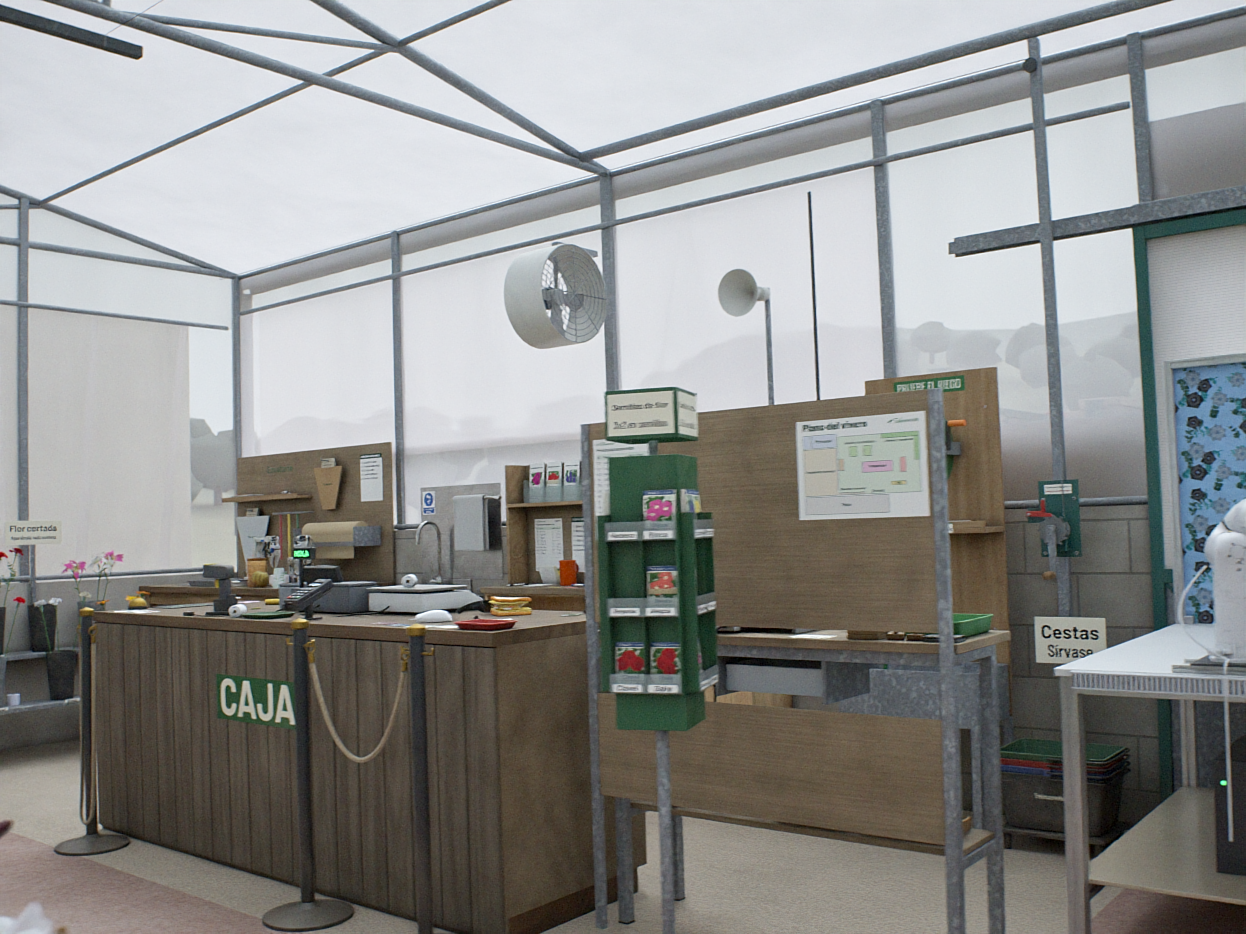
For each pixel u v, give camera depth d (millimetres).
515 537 6122
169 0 4777
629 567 2826
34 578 6797
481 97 5328
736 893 3744
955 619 3163
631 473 2833
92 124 5988
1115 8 4223
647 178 5881
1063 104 4577
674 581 2775
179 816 4381
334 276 7453
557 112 5470
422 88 5363
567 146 5772
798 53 4793
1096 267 4490
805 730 3041
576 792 3588
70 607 6987
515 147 5511
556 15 4681
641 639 2810
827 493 3014
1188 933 3195
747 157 5509
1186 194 4284
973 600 4510
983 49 4559
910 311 4977
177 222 7255
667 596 2779
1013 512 4581
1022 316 4670
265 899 3809
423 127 5730
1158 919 3321
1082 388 4516
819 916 3494
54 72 5471
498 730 3349
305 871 3611
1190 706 3946
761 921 3470
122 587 7255
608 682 2833
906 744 2863
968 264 4818
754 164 5483
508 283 5564
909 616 2866
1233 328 4049
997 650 4445
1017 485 4673
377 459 6961
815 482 3036
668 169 5799
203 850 4276
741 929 3407
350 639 3751
